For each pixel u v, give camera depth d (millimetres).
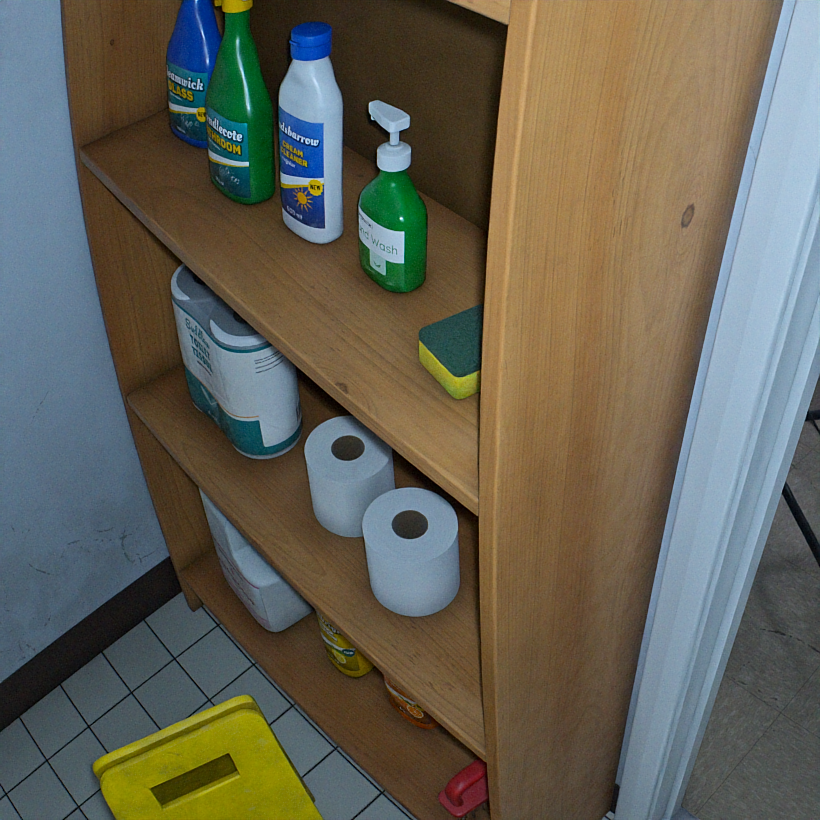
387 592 1045
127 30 915
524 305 606
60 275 1042
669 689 1164
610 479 853
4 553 1106
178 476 1349
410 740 1347
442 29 874
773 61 715
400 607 1057
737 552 1043
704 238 777
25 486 1111
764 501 1003
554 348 664
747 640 1792
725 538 992
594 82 549
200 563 1458
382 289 867
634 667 1189
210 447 1163
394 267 844
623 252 680
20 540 1131
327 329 810
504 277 576
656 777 1310
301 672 1374
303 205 866
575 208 601
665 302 775
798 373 902
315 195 856
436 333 792
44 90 890
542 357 656
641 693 1201
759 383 858
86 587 1300
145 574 1424
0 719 1173
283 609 1390
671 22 581
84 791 1177
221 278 825
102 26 878
